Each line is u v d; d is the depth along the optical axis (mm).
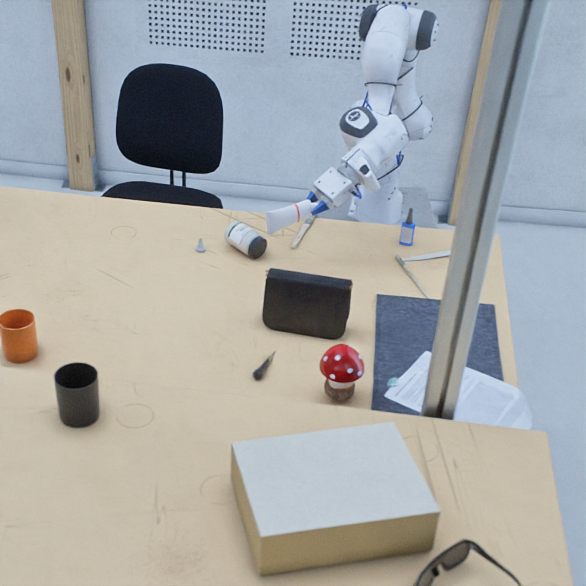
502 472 1793
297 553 1564
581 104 4013
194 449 1821
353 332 2370
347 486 1613
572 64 3926
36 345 2252
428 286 2540
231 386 2192
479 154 1595
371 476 1633
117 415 1894
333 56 4056
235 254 2649
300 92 4155
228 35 4061
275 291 2309
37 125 4447
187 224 2774
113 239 2698
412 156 4248
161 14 4055
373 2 3895
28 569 1589
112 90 4286
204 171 3427
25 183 4546
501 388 2202
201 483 1750
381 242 2715
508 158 1592
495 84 1525
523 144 4145
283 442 1695
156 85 3327
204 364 2255
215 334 2351
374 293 2509
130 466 1782
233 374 2227
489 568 1614
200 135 3348
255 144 4328
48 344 2304
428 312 2437
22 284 2507
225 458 1803
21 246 2656
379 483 1621
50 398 1931
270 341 2333
